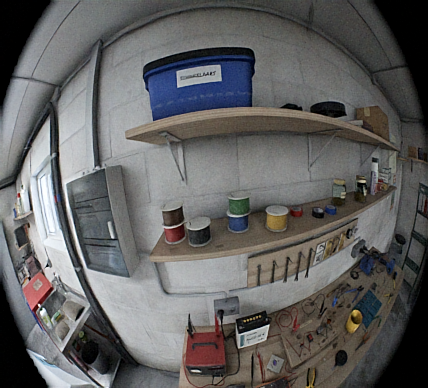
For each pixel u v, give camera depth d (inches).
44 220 27.95
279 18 15.52
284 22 15.68
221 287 25.88
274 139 20.63
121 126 19.57
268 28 16.34
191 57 10.50
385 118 10.25
